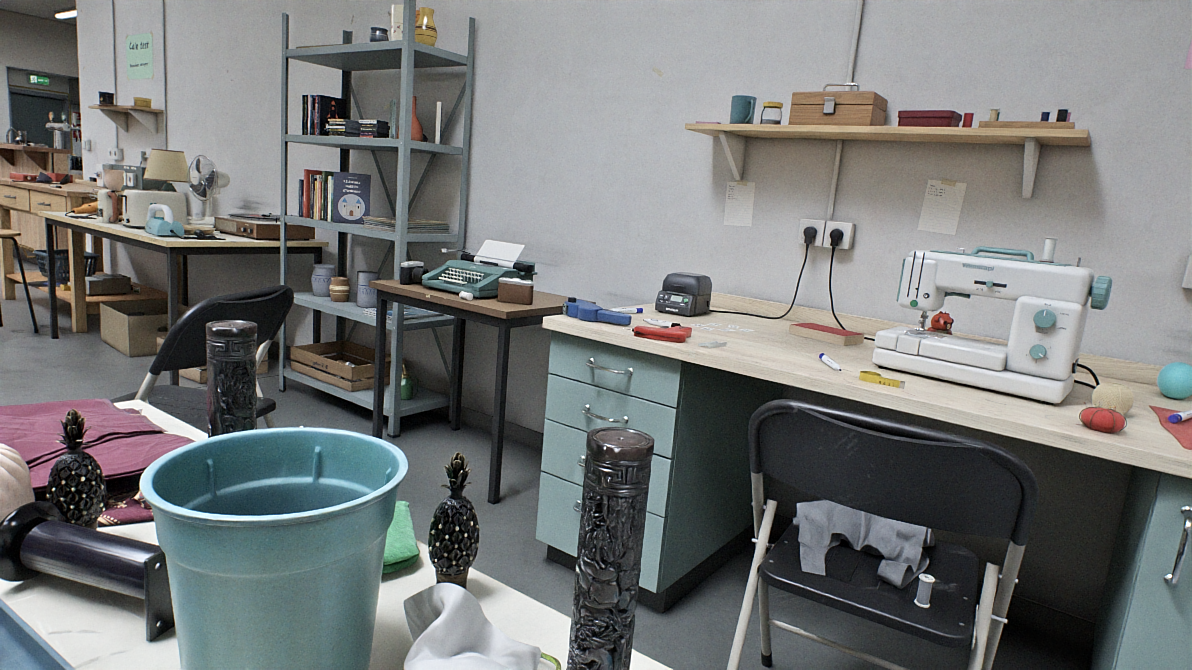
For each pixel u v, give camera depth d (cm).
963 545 212.1
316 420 320.9
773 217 237.2
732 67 240.7
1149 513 125.7
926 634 118.6
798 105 210.9
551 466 205.4
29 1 853.0
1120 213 182.6
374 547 47.9
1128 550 147.7
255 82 413.6
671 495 184.5
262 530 41.4
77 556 56.1
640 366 184.0
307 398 350.8
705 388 189.6
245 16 413.2
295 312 411.7
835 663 179.3
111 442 77.6
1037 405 146.0
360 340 377.6
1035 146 181.4
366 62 323.8
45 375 349.7
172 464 48.5
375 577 49.3
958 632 118.1
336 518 43.6
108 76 529.4
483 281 258.4
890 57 211.2
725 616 195.6
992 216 199.6
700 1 245.2
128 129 518.0
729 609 199.2
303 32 381.5
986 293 155.3
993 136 182.4
